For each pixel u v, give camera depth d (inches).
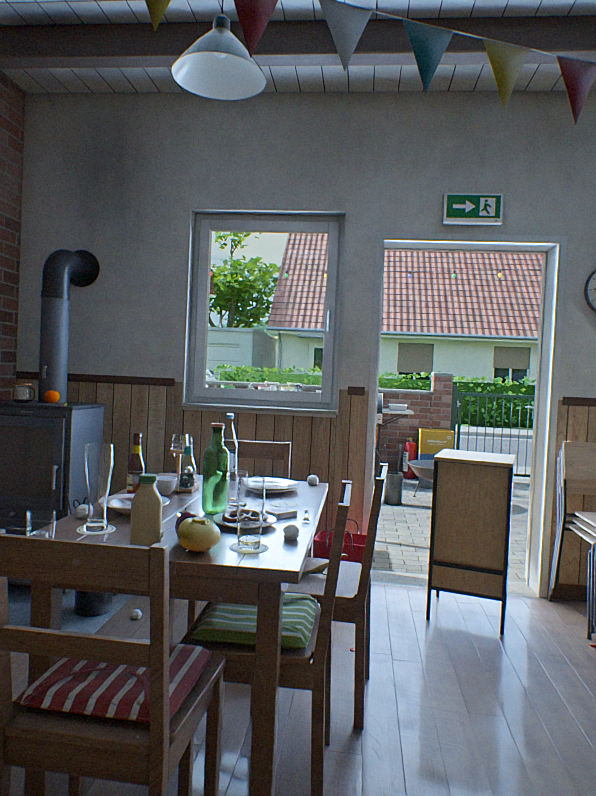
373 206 135.62
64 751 47.95
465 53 106.33
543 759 75.68
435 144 133.86
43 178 143.78
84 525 68.22
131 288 142.07
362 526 137.28
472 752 76.42
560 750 77.71
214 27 82.02
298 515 77.79
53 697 50.45
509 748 77.59
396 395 294.98
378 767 72.62
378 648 104.69
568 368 131.90
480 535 114.73
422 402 293.70
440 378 292.55
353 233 136.23
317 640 62.30
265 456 116.95
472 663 100.67
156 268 141.31
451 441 280.22
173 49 111.31
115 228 142.16
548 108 131.13
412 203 134.68
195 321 144.02
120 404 143.01
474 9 103.59
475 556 115.10
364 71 126.21
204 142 139.41
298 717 82.46
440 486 117.42
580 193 130.81
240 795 66.74
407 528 190.62
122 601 120.18
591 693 92.54
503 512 113.16
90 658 46.28
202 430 141.02
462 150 133.27
